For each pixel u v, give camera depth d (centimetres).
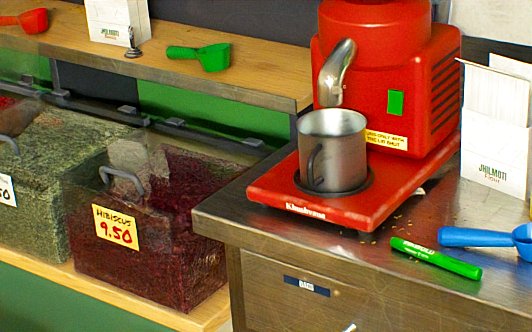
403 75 142.7
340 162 139.2
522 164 141.4
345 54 138.6
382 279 131.3
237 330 157.1
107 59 202.5
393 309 133.2
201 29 214.8
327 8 143.0
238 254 149.9
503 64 145.3
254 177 154.6
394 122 146.8
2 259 197.5
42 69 254.2
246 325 155.4
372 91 146.7
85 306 189.4
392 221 140.8
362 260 132.8
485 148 145.4
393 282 130.4
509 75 136.2
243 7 206.5
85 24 222.3
